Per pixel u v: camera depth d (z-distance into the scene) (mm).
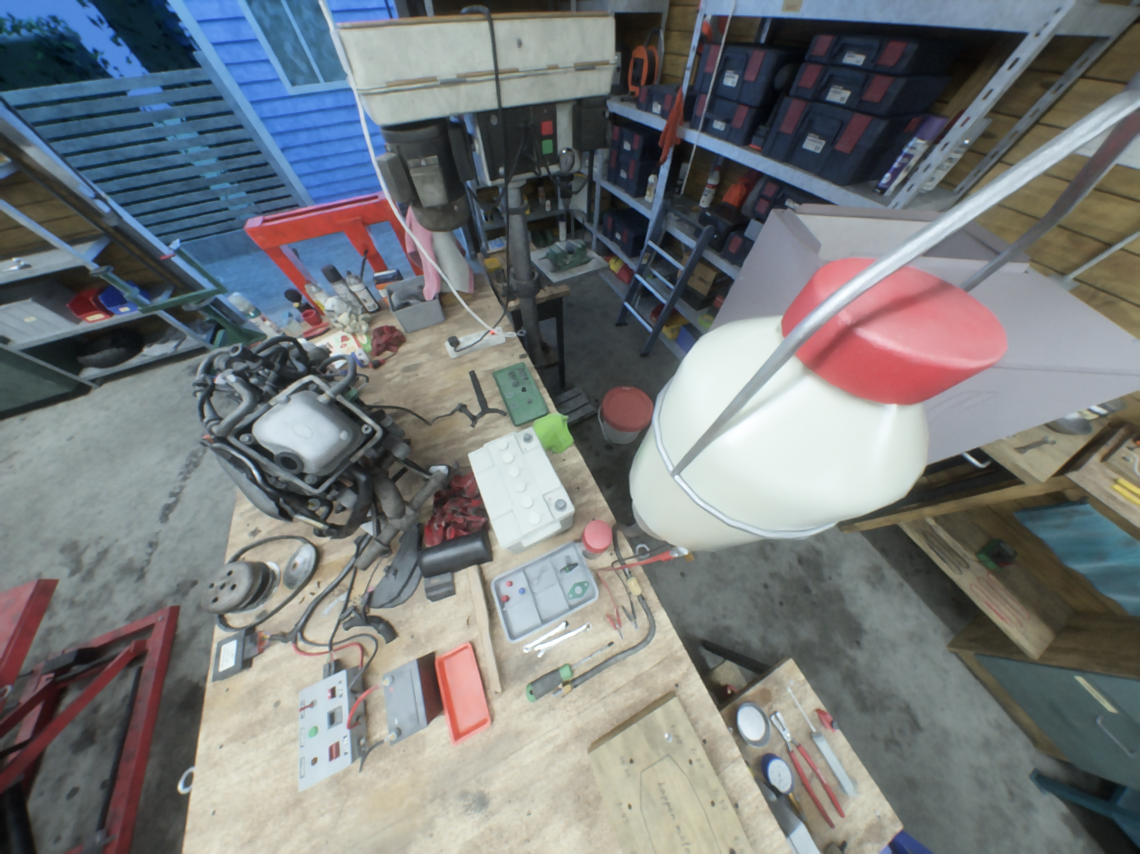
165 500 1633
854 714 1110
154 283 2111
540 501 578
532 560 661
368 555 523
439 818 460
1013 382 438
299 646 591
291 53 2395
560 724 526
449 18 457
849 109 892
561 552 690
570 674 549
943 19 655
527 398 942
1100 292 794
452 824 457
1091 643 908
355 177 3185
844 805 623
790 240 625
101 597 1355
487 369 1018
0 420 1977
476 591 617
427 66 480
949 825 938
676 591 1371
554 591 647
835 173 976
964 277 528
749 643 1251
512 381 967
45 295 1837
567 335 2357
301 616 621
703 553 1461
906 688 1147
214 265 3145
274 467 386
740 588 1371
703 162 1860
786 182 1186
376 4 2347
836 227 702
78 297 1843
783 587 1367
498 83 533
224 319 1954
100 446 1843
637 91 1673
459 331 1131
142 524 1555
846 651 1223
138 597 1356
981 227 613
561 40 536
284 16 2240
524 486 586
